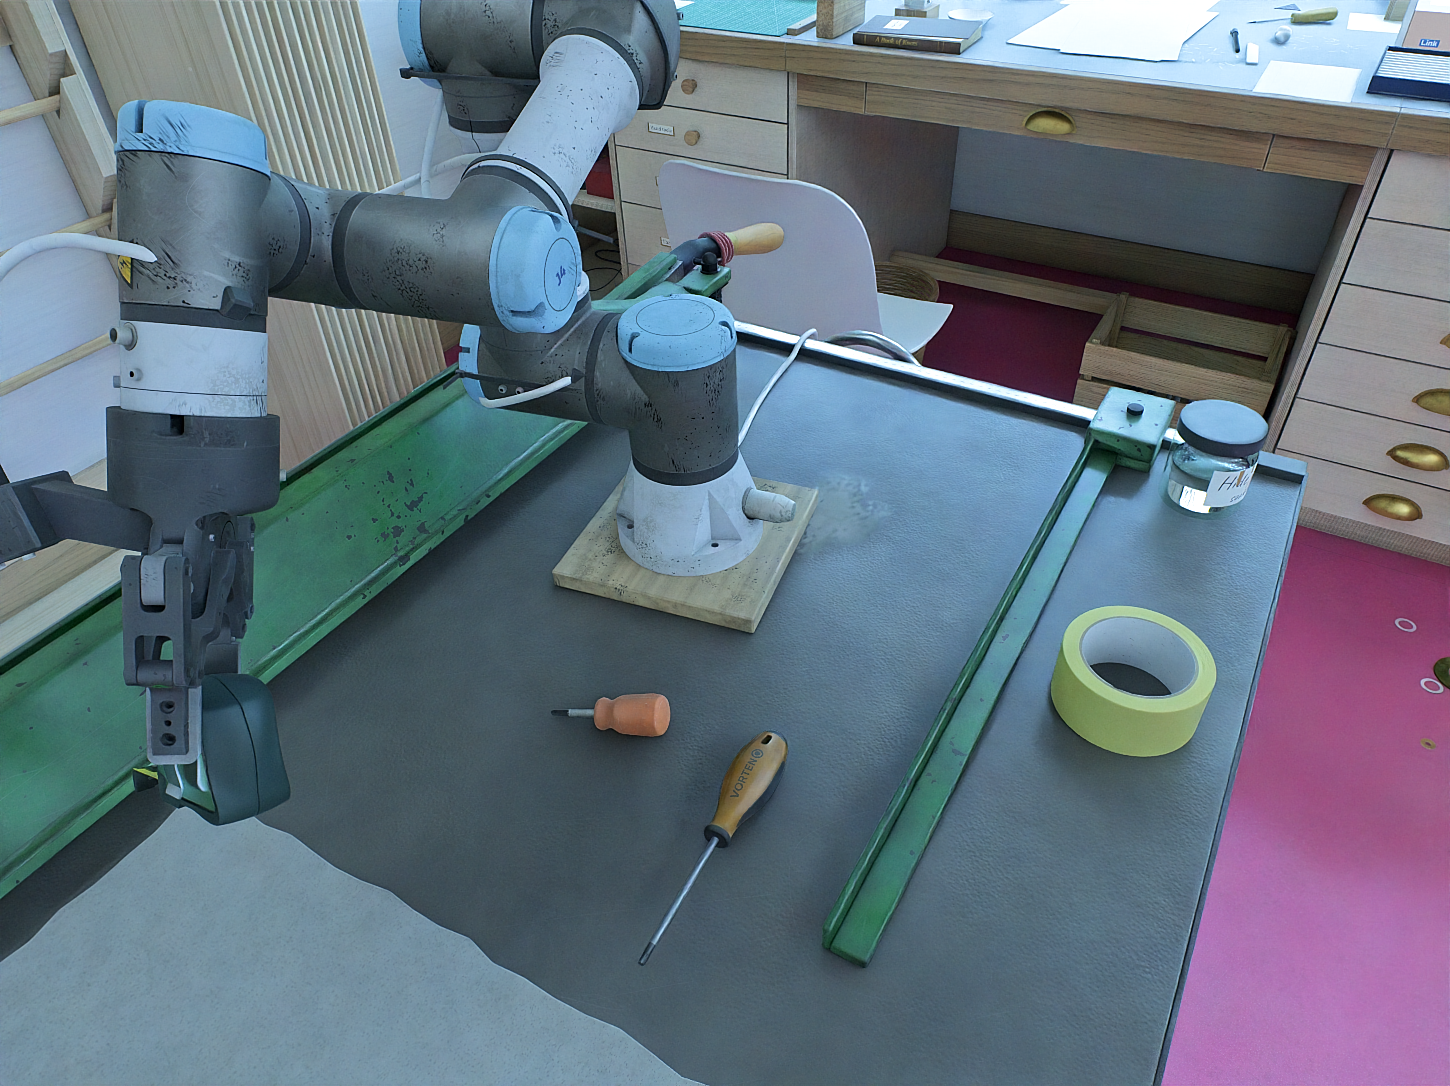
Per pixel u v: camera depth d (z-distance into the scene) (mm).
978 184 3131
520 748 714
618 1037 553
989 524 893
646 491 801
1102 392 2419
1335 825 1564
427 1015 566
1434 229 1646
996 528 889
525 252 484
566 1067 542
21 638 1953
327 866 642
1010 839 645
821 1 1960
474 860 644
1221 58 1808
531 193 516
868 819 659
